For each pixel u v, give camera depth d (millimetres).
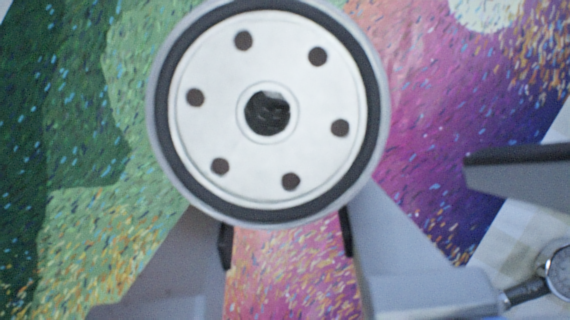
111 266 452
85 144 445
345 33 105
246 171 116
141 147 443
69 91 442
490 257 439
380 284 94
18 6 439
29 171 449
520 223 436
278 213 115
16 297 457
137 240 449
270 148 115
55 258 453
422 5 425
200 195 114
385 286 93
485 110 429
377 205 121
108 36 437
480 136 431
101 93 441
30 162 448
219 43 110
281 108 219
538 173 96
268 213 115
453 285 91
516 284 440
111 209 448
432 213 437
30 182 449
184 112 114
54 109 444
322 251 443
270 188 117
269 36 110
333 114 113
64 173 447
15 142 447
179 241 118
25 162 448
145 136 442
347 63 108
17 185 450
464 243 438
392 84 431
